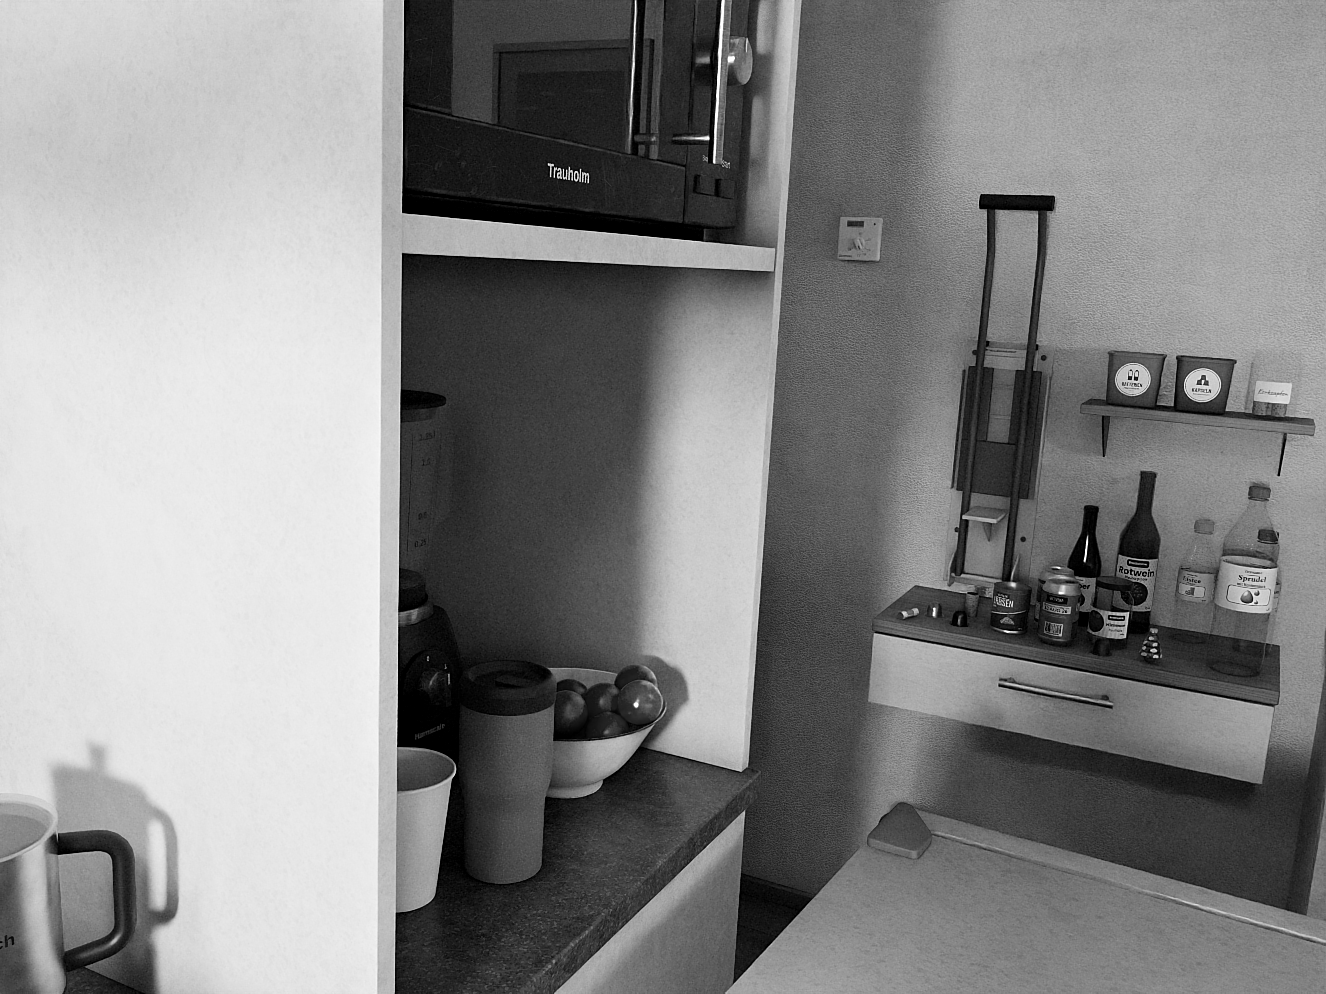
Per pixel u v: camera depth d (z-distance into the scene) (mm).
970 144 2334
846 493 2555
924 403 2450
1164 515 2276
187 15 690
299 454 702
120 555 785
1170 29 2149
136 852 823
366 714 709
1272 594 2003
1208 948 1076
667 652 1284
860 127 2425
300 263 680
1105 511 2323
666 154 992
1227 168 2142
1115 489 2309
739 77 1046
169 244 723
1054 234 2289
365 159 649
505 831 1004
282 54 663
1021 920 1107
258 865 770
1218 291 2178
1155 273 2220
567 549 1322
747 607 1233
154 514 765
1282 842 2268
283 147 673
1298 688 2216
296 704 733
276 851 760
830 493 2571
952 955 1044
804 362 2553
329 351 680
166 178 716
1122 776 2384
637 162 950
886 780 2612
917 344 2439
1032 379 2315
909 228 2411
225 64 683
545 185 838
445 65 724
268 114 674
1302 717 2221
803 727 2682
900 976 1008
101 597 800
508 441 1336
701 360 1215
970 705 2191
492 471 1351
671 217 1015
